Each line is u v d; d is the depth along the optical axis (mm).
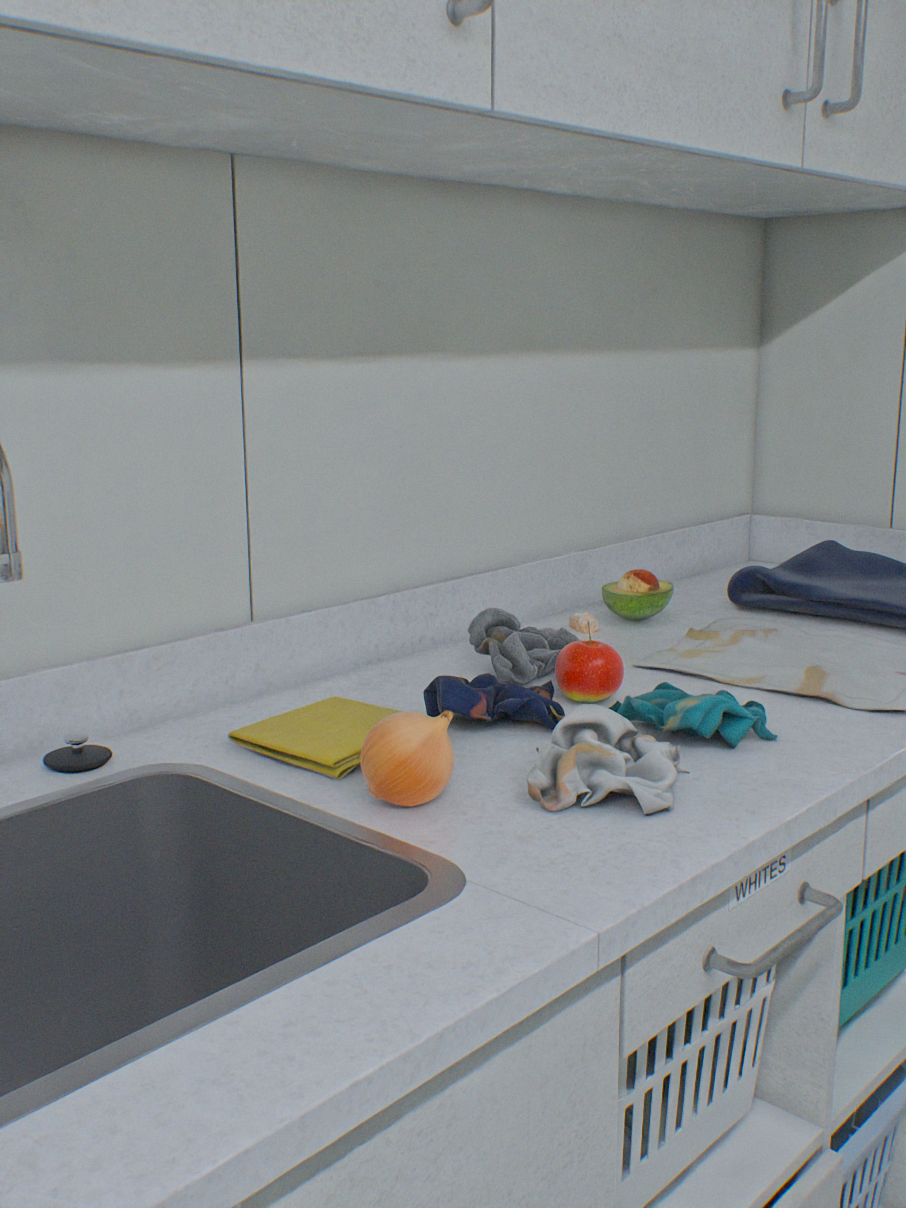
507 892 884
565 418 1724
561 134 1137
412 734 1016
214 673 1314
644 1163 1075
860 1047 1414
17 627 1155
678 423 1939
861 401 1985
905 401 1937
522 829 994
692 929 963
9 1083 1050
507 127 1095
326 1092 655
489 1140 801
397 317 1458
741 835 981
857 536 1995
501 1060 798
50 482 1158
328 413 1400
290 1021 722
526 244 1609
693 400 1962
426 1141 752
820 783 1092
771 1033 1296
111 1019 1119
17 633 1156
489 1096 794
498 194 1556
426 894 878
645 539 1891
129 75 867
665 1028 1048
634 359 1826
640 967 912
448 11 968
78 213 1141
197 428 1271
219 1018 725
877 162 1548
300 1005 738
